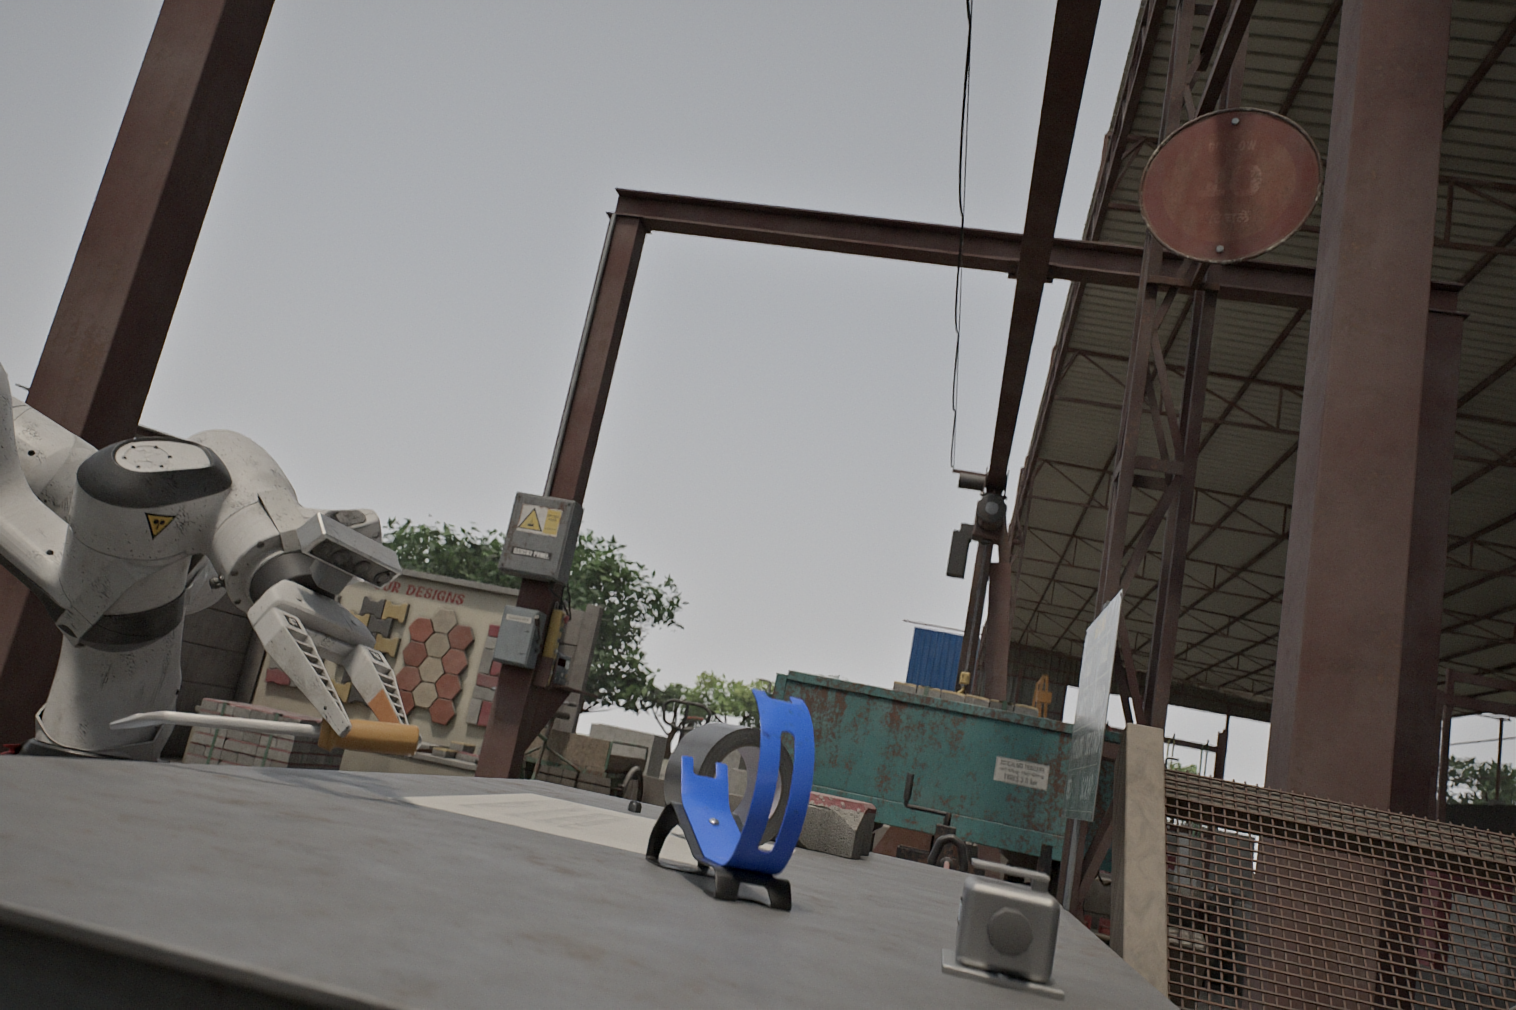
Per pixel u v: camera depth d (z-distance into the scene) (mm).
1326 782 2005
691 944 533
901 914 850
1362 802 1989
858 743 4764
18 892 371
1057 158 4331
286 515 998
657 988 423
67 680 1145
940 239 5972
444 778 1295
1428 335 5416
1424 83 2275
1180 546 4331
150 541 975
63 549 1045
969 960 610
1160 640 4306
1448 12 2302
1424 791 4965
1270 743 2161
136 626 1009
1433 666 5076
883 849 8930
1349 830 1263
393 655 10058
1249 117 4158
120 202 2668
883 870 1264
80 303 2619
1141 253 5770
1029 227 4881
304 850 576
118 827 533
